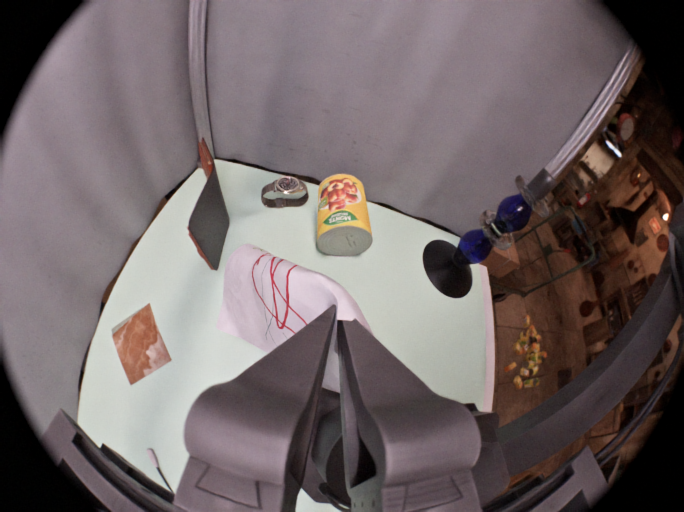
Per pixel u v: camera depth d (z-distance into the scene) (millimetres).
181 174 311
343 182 296
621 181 1282
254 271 164
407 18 137
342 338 75
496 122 215
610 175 1480
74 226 104
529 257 2024
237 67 216
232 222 303
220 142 341
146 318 183
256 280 160
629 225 1371
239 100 268
